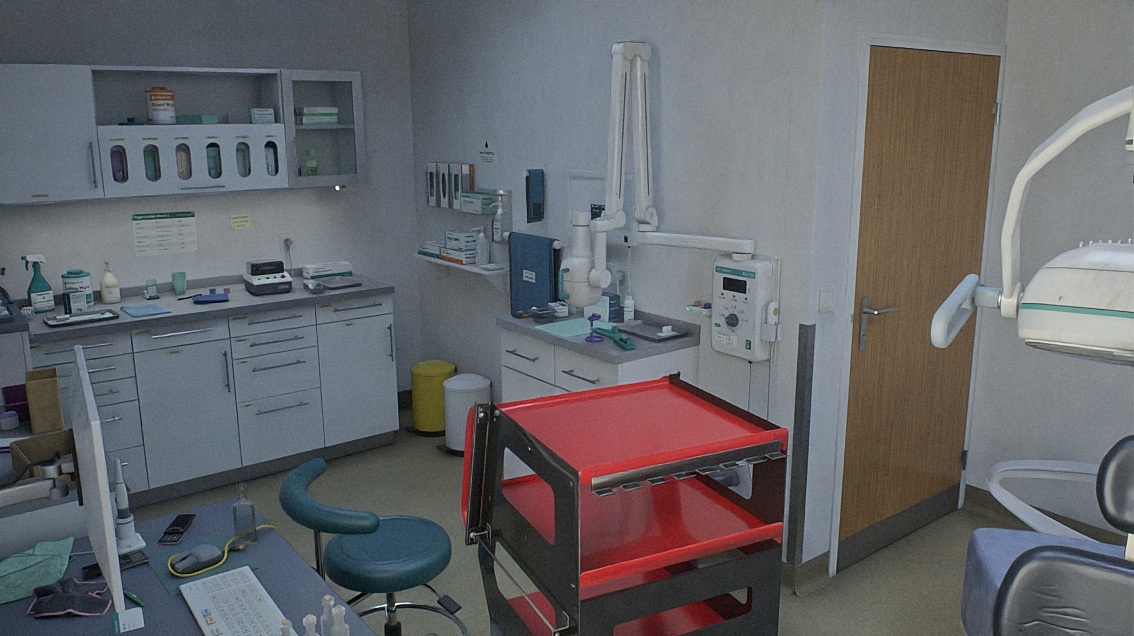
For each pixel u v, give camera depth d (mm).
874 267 3192
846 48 2899
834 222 3015
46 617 1776
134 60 4146
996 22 3464
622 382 3229
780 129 3002
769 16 2974
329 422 4459
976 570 2586
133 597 1833
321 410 4421
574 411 1790
